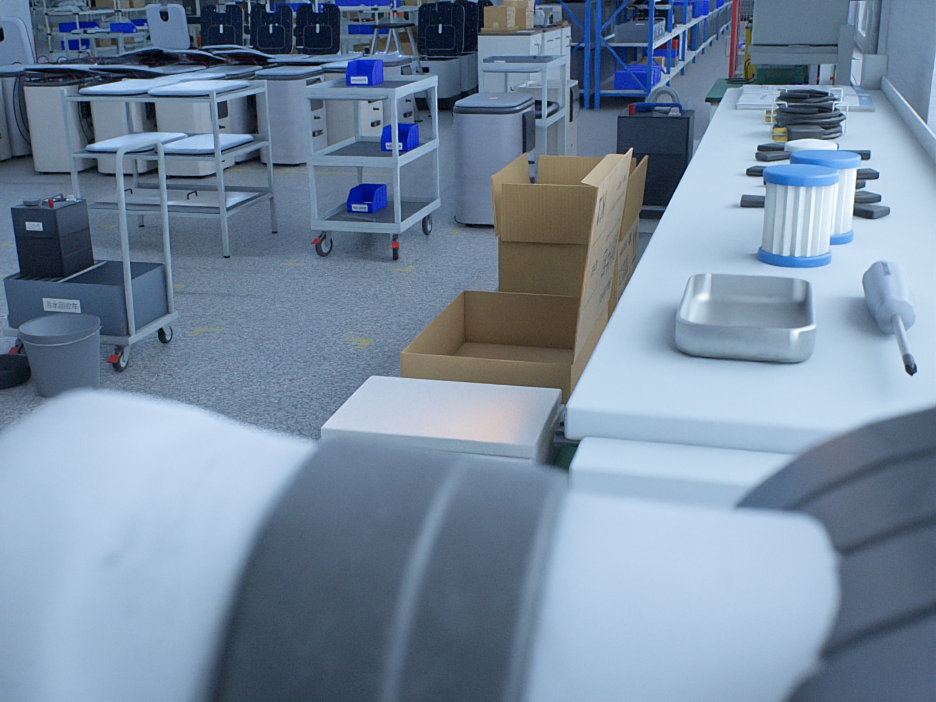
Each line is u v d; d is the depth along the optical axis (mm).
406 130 6316
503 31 10350
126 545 97
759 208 1072
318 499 101
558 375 1634
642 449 576
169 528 98
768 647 90
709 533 104
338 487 103
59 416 111
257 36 13346
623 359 663
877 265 753
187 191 6547
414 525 98
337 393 4090
